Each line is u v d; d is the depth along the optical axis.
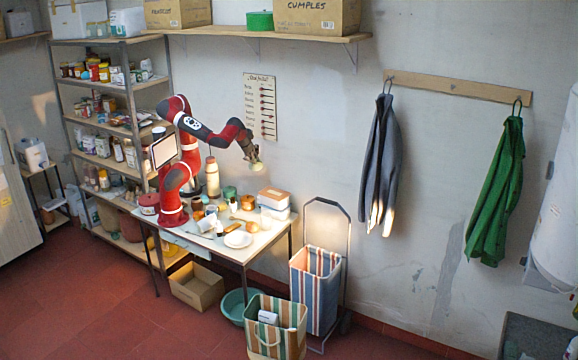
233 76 2.462
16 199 3.107
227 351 2.511
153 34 2.607
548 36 1.476
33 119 3.671
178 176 2.334
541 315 1.945
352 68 2.020
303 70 2.184
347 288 2.634
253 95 2.419
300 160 2.435
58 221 3.717
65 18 2.668
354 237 2.439
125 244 3.398
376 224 2.316
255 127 2.508
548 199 1.370
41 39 3.535
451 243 2.095
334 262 2.430
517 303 2.002
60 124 3.953
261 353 1.943
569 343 1.734
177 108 2.230
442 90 1.804
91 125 2.875
